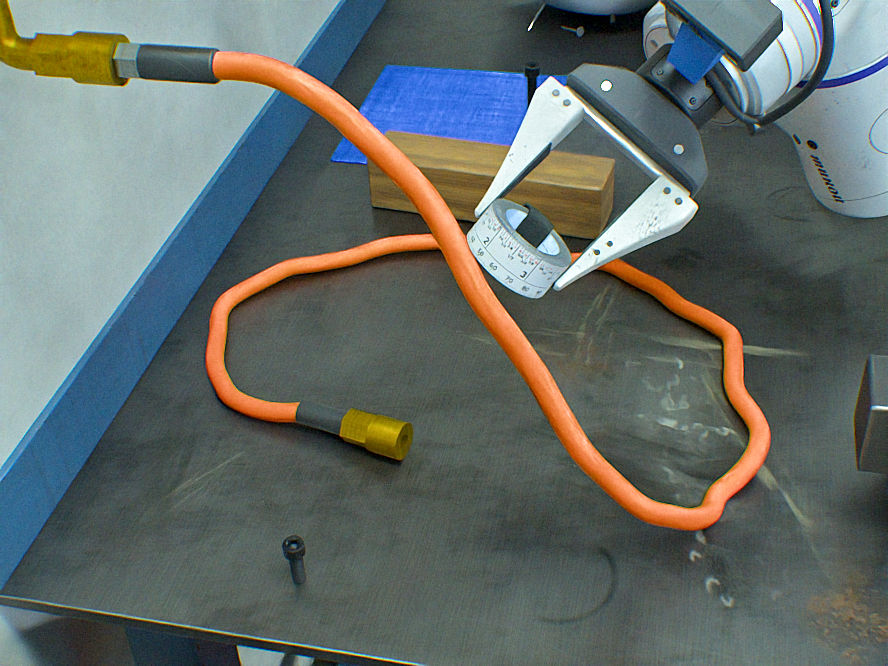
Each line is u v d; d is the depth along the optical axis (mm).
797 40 700
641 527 721
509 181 708
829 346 848
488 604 681
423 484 758
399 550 715
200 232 929
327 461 778
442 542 719
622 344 860
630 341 862
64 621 794
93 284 785
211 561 715
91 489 767
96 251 784
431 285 927
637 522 725
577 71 714
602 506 736
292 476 769
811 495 736
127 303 824
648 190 702
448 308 903
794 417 792
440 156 984
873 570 688
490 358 854
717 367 835
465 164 972
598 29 1282
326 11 1185
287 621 677
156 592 698
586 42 1258
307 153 1098
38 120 701
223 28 945
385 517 737
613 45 1250
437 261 952
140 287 839
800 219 977
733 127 1102
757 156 1059
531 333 874
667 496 741
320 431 801
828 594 676
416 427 800
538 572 697
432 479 761
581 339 866
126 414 823
